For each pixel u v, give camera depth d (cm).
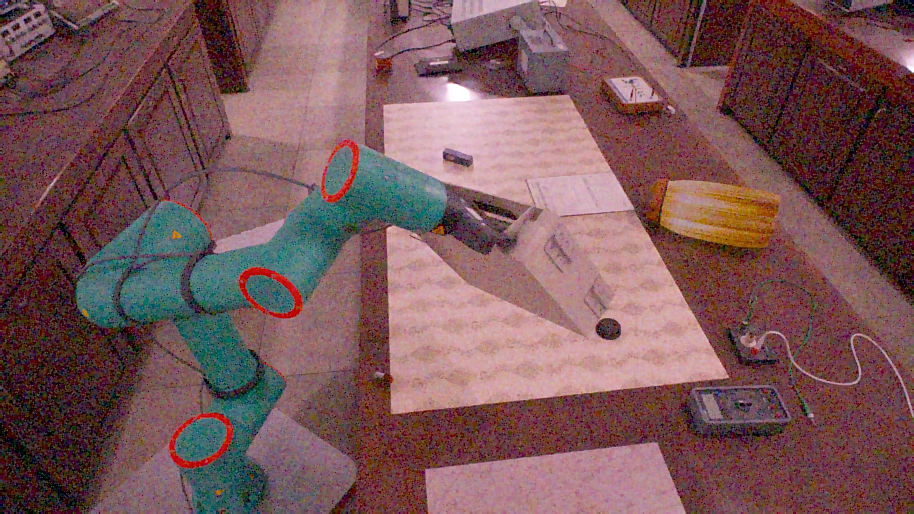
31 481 162.8
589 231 166.5
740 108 385.9
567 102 228.4
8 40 251.9
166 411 221.7
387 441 115.3
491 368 129.1
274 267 63.9
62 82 237.1
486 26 255.9
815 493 107.8
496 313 141.8
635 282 150.5
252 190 334.1
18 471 158.0
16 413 159.0
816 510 105.3
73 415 184.4
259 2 483.4
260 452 130.6
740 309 143.6
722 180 187.3
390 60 248.5
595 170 191.1
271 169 351.1
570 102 228.4
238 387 114.9
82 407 189.5
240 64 416.1
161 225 93.3
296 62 473.0
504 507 105.1
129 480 125.3
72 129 209.6
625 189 183.0
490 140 205.5
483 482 108.6
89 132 208.0
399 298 145.5
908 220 262.0
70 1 316.8
